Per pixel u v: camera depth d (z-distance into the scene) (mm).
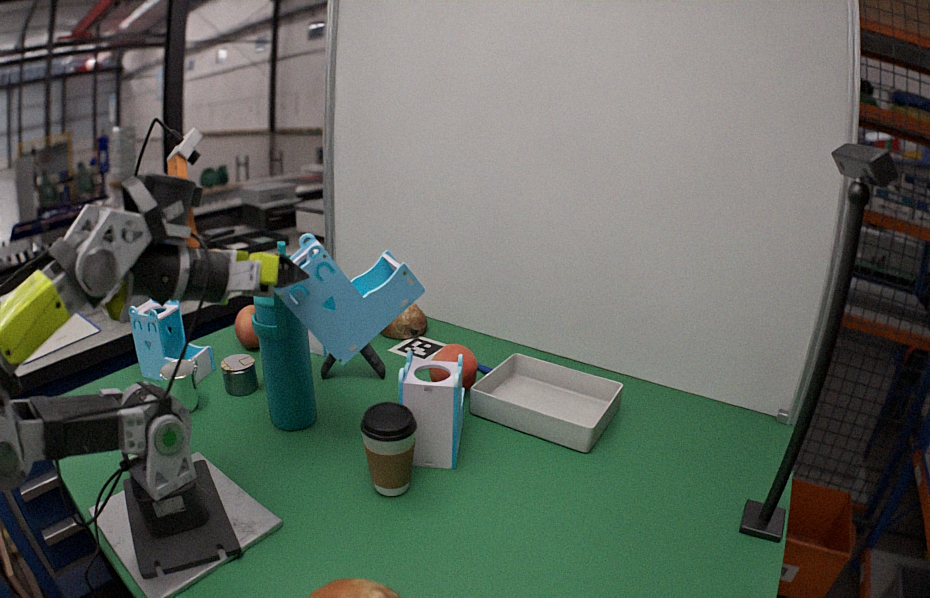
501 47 884
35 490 756
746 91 679
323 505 585
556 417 717
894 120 1082
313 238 630
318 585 466
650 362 900
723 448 710
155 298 432
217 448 663
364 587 408
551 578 495
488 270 1038
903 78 2997
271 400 710
